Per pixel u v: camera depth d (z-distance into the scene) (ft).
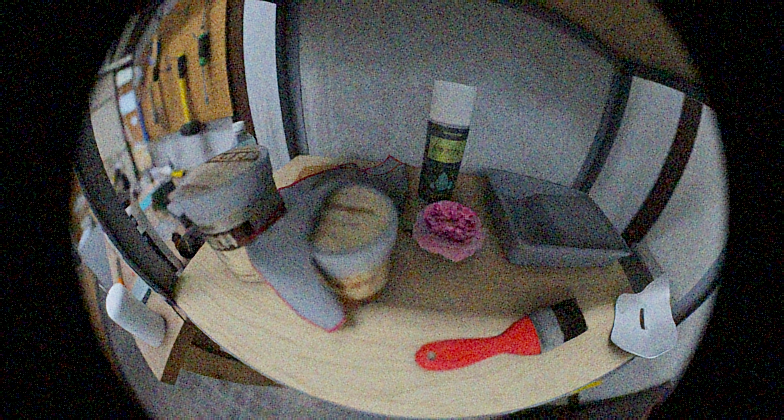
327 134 1.347
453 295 0.627
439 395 0.356
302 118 1.263
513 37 0.724
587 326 0.414
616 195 1.164
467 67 0.924
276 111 1.246
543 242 0.839
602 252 0.558
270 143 1.446
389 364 0.431
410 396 0.355
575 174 1.186
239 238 0.444
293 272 0.385
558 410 1.116
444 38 0.830
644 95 0.492
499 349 0.426
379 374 0.405
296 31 0.824
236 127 0.975
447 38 0.827
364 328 0.516
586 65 0.648
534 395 0.302
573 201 1.006
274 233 0.411
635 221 1.193
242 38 0.795
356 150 1.408
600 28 0.336
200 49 0.648
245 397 1.443
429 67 0.966
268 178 0.505
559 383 0.307
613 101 0.695
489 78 0.938
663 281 0.273
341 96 1.149
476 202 1.093
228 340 0.369
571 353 0.383
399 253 0.767
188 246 0.750
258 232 0.487
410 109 1.160
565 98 0.863
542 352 0.388
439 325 0.537
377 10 0.750
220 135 1.423
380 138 1.322
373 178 1.170
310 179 0.973
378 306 0.581
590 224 0.809
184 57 0.706
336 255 0.366
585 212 0.903
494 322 0.538
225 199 0.364
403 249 0.785
